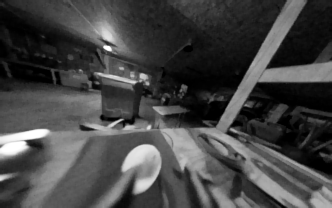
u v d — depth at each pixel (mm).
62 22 1890
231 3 771
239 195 214
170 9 970
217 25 1033
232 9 818
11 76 3064
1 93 1822
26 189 124
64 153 220
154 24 1272
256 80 487
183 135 452
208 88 7967
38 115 1407
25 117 1293
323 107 859
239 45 1290
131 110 1688
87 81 3938
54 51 3479
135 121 1988
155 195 178
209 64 2296
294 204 229
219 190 219
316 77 318
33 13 1796
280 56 1318
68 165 196
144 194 176
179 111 1234
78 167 195
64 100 2214
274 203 158
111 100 1571
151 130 424
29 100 1807
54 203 138
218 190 218
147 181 161
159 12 1043
